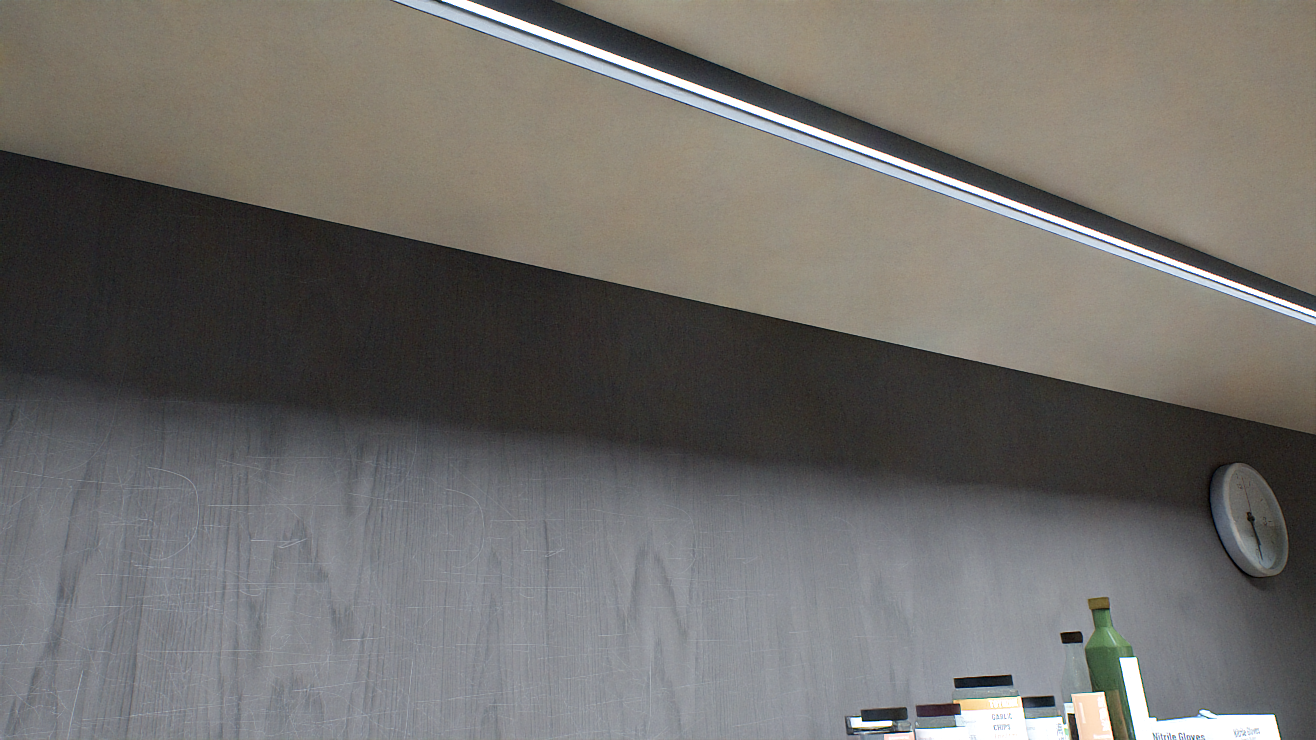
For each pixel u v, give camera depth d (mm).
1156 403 2276
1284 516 2464
